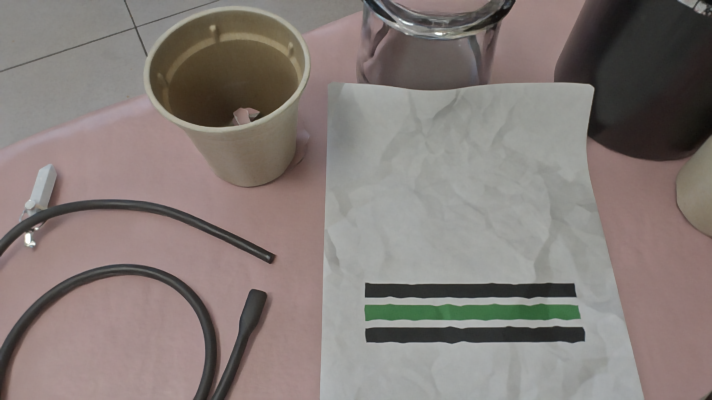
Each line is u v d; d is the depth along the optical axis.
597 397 0.300
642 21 0.298
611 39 0.323
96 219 0.354
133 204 0.352
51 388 0.304
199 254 0.342
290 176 0.369
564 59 0.383
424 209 0.356
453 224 0.350
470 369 0.307
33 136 0.387
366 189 0.363
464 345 0.314
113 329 0.320
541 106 0.367
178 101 0.333
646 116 0.339
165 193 0.364
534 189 0.363
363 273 0.335
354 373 0.306
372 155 0.374
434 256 0.340
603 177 0.368
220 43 0.340
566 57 0.379
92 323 0.322
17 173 0.368
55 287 0.325
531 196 0.360
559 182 0.365
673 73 0.306
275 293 0.330
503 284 0.331
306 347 0.314
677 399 0.300
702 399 0.301
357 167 0.371
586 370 0.307
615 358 0.309
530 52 0.422
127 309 0.326
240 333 0.309
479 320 0.320
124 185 0.367
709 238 0.346
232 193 0.363
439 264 0.337
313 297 0.329
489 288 0.330
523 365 0.308
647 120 0.341
